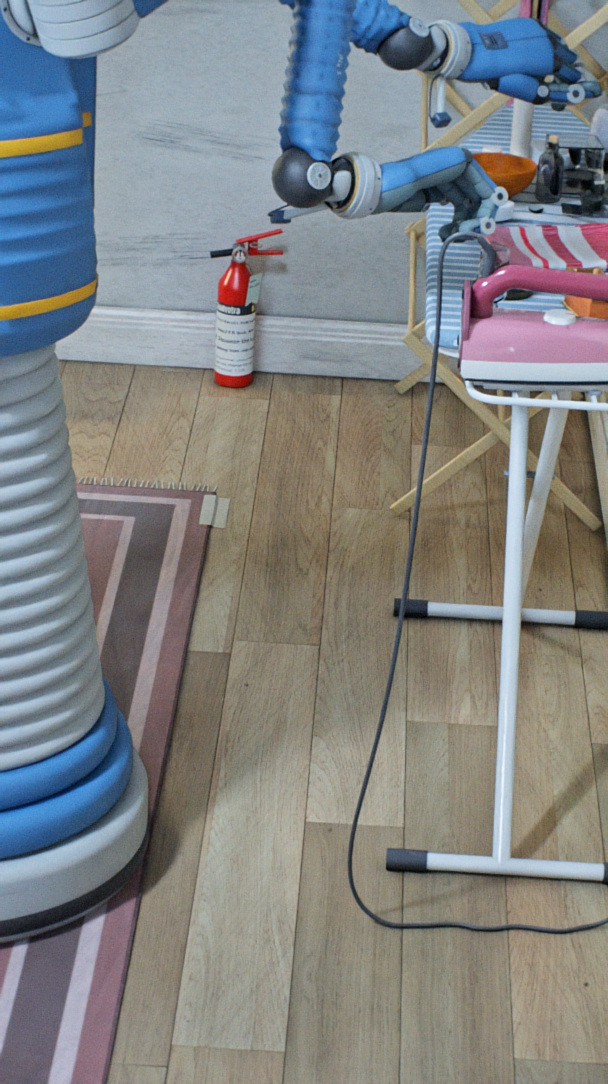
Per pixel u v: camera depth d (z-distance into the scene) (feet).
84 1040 11.449
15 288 11.027
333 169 11.364
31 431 11.638
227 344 18.554
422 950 12.259
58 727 12.091
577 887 12.830
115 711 12.597
